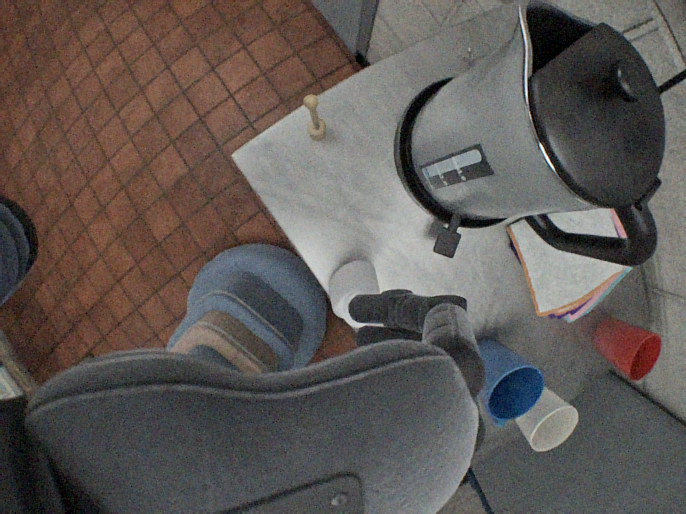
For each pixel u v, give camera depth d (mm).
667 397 419
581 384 420
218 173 1133
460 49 303
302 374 58
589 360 410
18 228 128
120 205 1137
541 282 357
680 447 341
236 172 1136
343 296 250
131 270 1205
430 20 515
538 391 311
